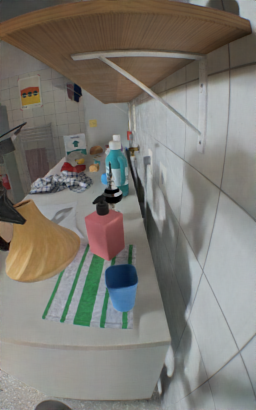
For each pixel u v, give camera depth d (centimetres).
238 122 17.9
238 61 15.0
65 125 227.3
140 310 40.0
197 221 32.7
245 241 18.6
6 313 37.7
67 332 35.0
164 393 61.6
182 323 42.1
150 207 86.8
